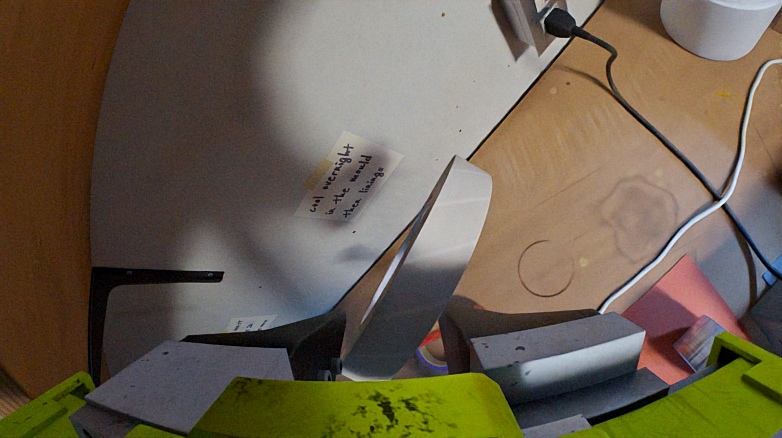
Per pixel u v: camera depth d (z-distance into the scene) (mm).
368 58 238
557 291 338
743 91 177
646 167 273
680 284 232
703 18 165
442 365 412
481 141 445
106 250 216
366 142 319
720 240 204
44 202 66
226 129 217
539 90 375
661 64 252
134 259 246
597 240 311
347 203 384
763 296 156
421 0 213
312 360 70
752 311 160
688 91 230
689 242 231
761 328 149
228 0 143
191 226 266
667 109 252
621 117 295
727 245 197
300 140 270
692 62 222
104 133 151
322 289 539
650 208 268
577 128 337
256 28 169
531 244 368
